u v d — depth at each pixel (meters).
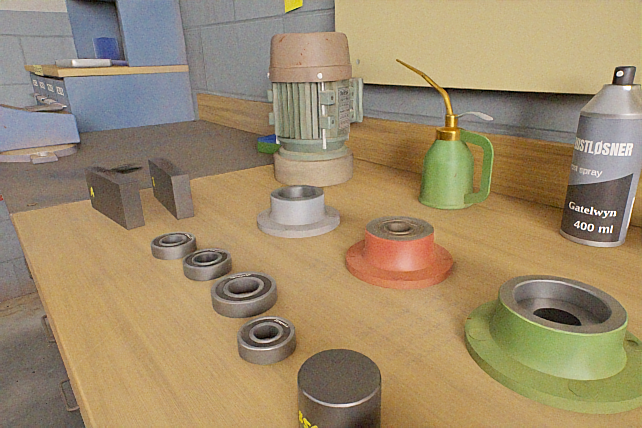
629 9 0.516
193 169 0.928
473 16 0.664
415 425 0.288
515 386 0.312
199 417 0.299
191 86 1.651
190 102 1.665
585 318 0.345
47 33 2.066
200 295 0.447
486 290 0.441
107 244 0.574
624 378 0.309
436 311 0.408
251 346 0.345
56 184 0.847
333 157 0.790
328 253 0.530
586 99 0.609
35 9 2.020
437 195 0.658
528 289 0.370
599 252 0.513
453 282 0.457
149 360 0.356
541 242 0.542
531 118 0.673
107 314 0.420
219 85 1.469
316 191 0.619
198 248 0.554
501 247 0.532
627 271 0.470
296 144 0.777
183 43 1.598
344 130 0.813
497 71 0.654
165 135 1.317
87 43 2.094
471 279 0.462
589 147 0.502
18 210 0.711
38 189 0.818
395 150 0.877
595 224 0.518
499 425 0.287
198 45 1.523
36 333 1.968
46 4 2.038
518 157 0.680
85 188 0.817
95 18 2.089
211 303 0.432
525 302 0.367
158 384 0.330
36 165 0.996
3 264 2.194
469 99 0.748
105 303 0.439
